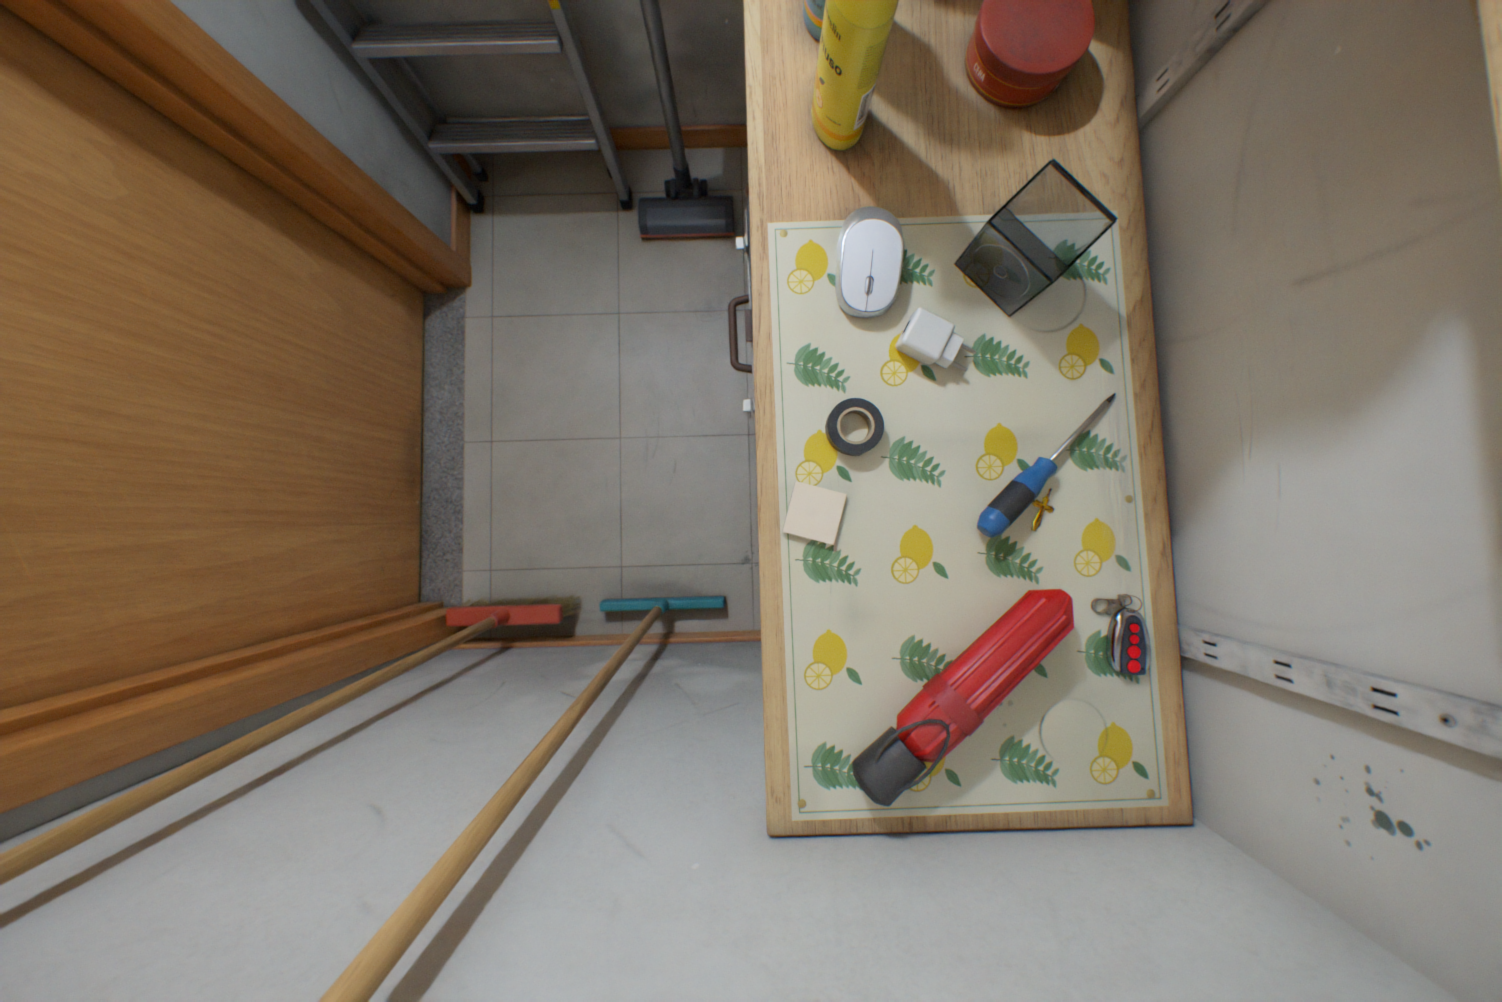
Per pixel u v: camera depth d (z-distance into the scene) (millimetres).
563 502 1339
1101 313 511
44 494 626
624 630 1318
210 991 339
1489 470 291
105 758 583
